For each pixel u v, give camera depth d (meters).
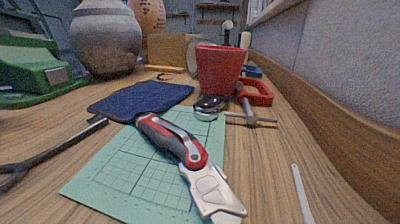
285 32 0.353
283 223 0.082
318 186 0.106
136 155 0.134
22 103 0.205
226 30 0.892
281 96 0.307
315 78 0.207
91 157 0.128
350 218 0.085
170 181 0.111
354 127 0.109
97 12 0.279
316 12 0.205
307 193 0.101
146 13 0.443
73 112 0.205
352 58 0.134
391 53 0.105
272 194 0.103
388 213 0.087
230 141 0.166
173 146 0.124
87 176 0.105
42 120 0.177
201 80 0.282
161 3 0.477
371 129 0.096
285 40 0.353
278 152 0.149
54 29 2.083
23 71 0.214
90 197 0.089
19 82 0.233
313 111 0.181
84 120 0.187
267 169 0.128
